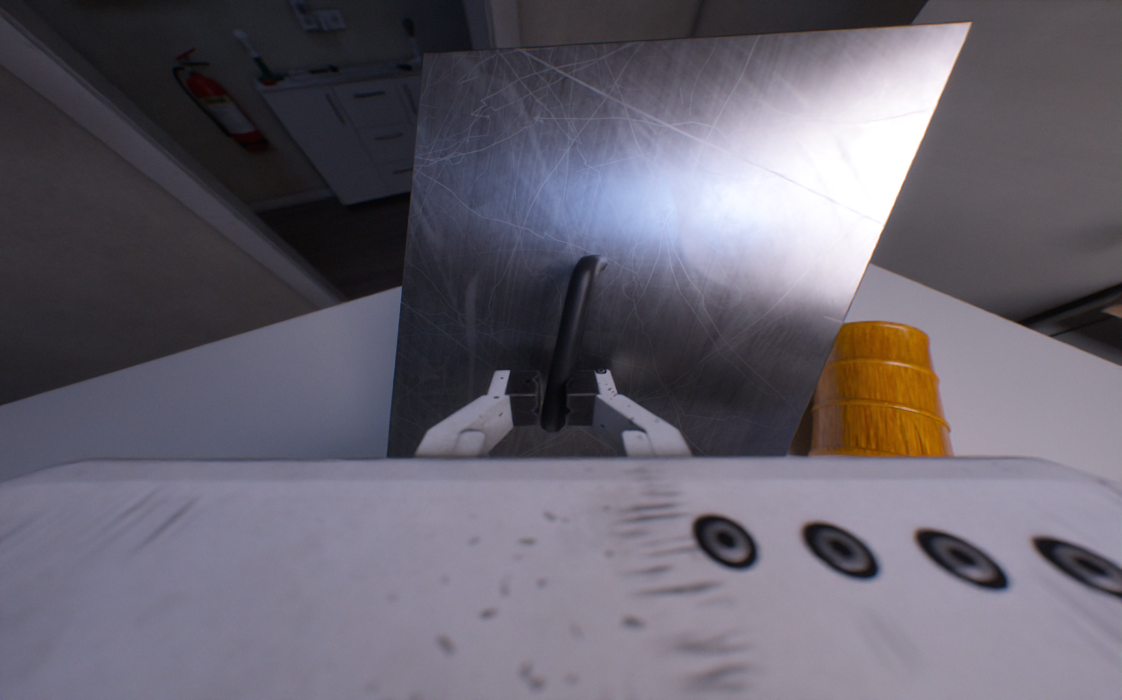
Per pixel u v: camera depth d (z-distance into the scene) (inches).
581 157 4.34
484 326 5.16
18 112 25.53
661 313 4.45
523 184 4.60
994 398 13.83
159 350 47.81
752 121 3.80
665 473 2.19
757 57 3.68
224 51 65.05
